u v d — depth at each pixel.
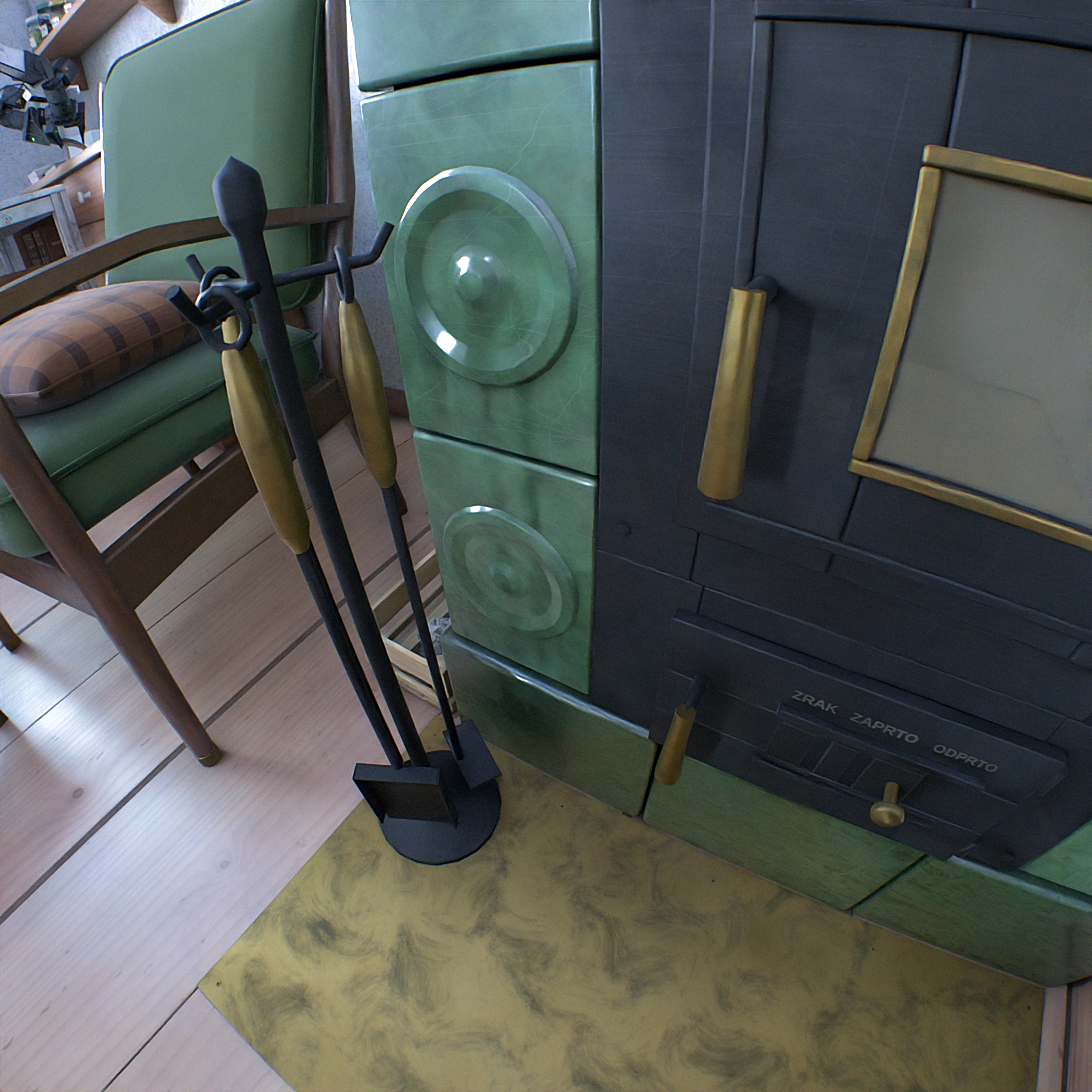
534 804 0.613
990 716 0.277
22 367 0.442
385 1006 0.441
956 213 0.456
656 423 0.304
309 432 0.300
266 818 0.603
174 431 0.575
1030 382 0.501
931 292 0.519
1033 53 0.112
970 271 0.480
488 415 0.376
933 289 0.515
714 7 0.157
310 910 0.516
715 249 0.219
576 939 0.491
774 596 0.326
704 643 0.364
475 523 0.446
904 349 0.573
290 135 0.651
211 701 0.742
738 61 0.166
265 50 0.601
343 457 1.272
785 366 0.233
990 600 0.229
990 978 0.391
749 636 0.350
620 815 0.596
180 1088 0.363
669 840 0.567
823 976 0.432
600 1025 0.423
